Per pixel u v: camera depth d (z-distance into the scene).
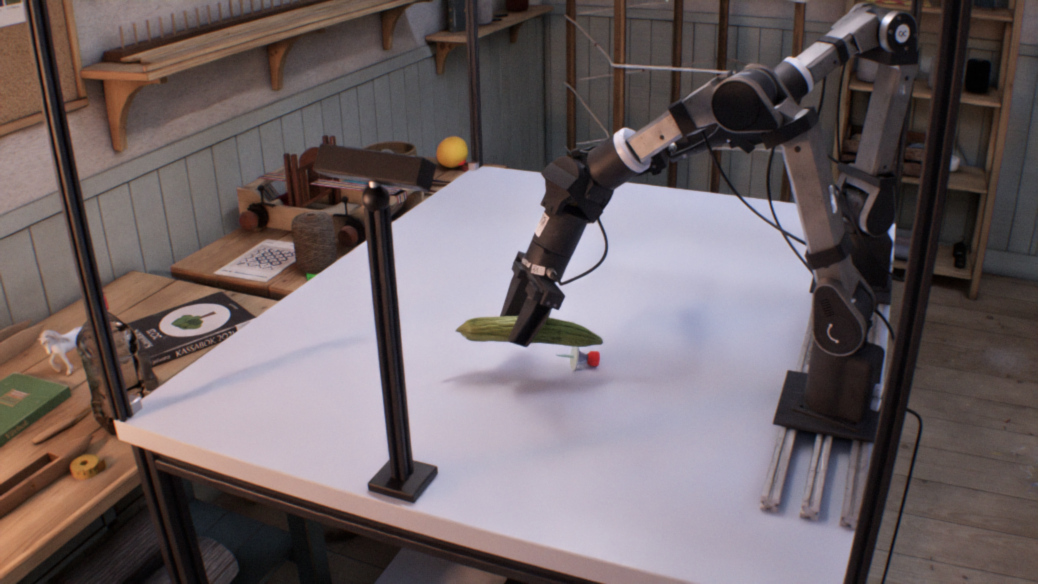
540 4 3.950
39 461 1.297
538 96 4.091
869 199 1.319
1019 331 3.145
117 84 1.823
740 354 1.267
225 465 1.079
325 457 1.067
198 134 2.138
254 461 1.060
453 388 1.204
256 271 2.020
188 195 2.151
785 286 1.464
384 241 0.884
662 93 3.920
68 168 0.993
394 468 1.003
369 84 2.811
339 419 1.141
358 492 1.005
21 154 1.681
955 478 2.390
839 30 1.229
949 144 0.609
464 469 1.042
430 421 1.134
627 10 3.823
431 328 1.360
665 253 1.596
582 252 1.607
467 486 1.013
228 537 1.999
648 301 1.426
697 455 1.054
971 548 2.128
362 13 2.327
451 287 1.488
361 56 2.743
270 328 1.369
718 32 3.463
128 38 1.887
